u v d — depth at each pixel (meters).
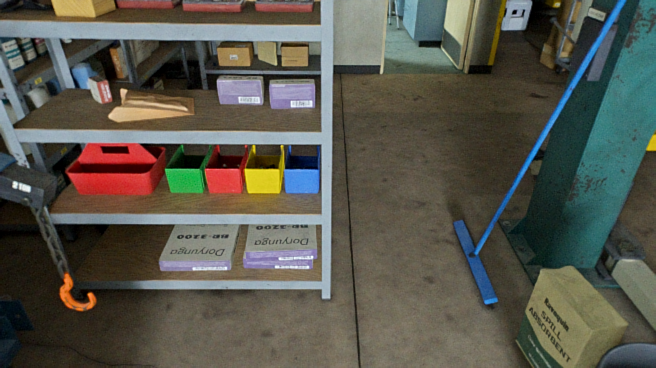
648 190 2.929
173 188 1.947
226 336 1.907
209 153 2.052
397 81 4.781
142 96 1.764
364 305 2.060
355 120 3.885
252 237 2.099
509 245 2.438
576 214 2.086
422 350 1.853
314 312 2.022
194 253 2.093
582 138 1.920
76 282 2.023
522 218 2.448
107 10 1.541
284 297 2.099
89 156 1.963
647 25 1.632
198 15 1.535
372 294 2.119
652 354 1.234
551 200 2.177
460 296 2.113
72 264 2.292
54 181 1.035
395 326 1.957
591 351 1.504
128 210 1.844
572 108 2.000
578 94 1.954
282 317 1.996
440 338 1.905
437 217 2.656
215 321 1.976
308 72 4.380
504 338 1.909
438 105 4.193
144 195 1.941
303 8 1.591
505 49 5.887
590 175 1.972
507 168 3.169
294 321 1.977
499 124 3.823
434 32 5.876
